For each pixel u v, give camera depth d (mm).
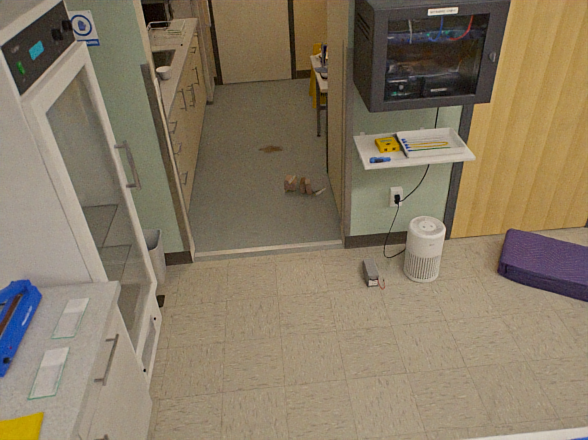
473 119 2711
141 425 1980
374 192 2956
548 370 2383
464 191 2997
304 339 2602
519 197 3062
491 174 2940
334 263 3082
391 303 2783
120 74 2406
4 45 1296
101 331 1546
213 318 2753
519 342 2525
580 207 3153
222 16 5266
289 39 5507
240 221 3493
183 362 2518
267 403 2304
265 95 5385
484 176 2944
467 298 2788
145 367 2316
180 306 2841
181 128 3448
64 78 1597
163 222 2948
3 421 1299
